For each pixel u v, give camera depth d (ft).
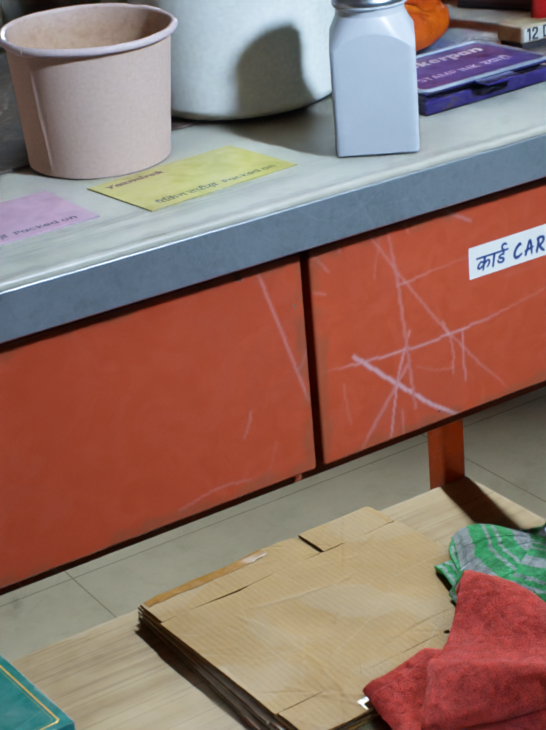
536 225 3.110
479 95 3.173
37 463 2.667
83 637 5.489
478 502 6.092
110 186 2.878
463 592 5.113
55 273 2.539
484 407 3.257
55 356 2.627
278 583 5.544
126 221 2.703
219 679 5.107
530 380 3.220
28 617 6.938
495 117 3.073
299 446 2.953
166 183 2.865
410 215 2.878
